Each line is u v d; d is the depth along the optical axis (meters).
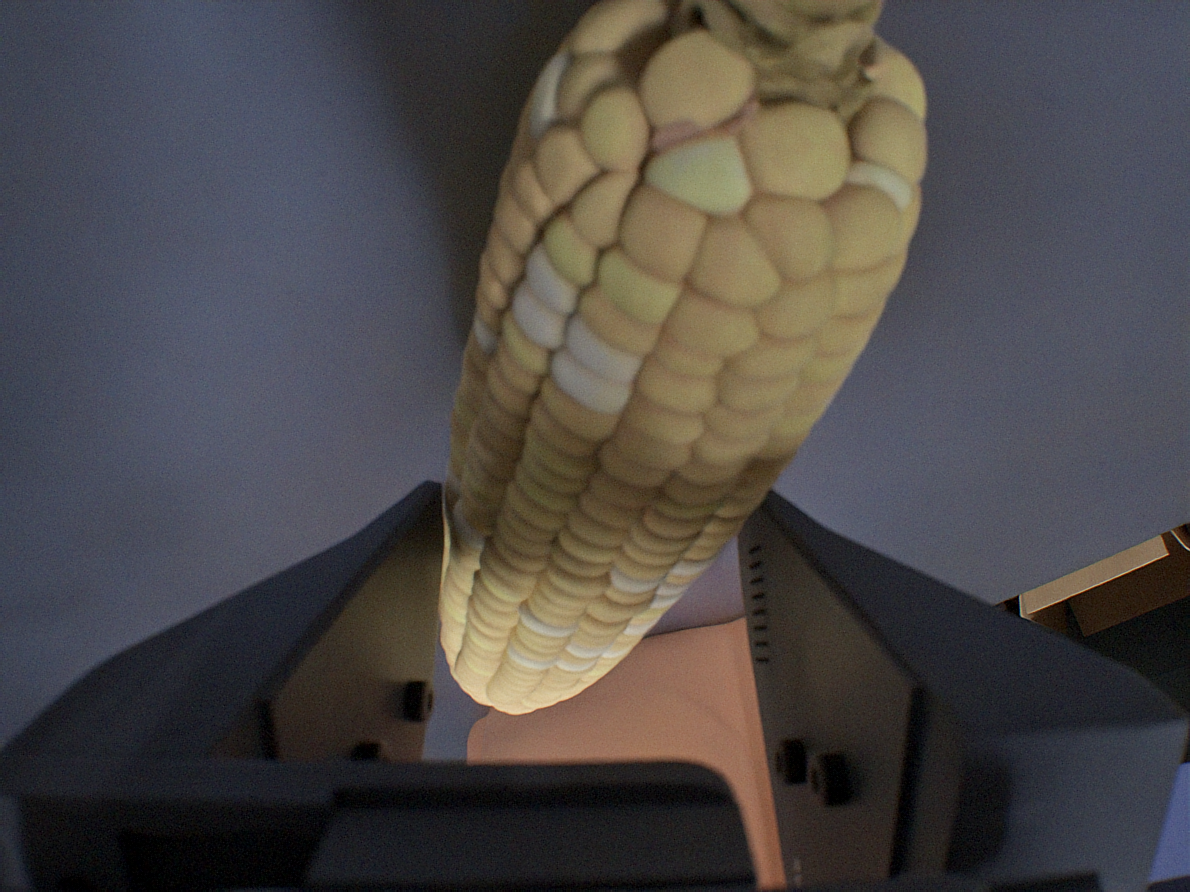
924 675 0.073
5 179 0.109
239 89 0.101
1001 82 0.106
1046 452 0.182
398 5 0.094
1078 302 0.142
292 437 0.162
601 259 0.079
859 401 0.163
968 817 0.066
